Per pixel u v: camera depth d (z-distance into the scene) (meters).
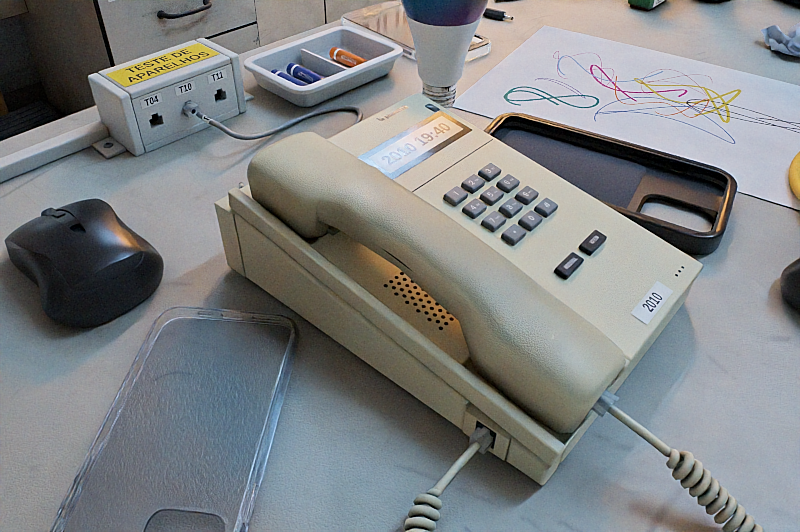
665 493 0.257
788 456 0.269
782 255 0.372
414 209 0.279
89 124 0.461
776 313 0.335
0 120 1.756
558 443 0.243
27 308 0.334
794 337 0.322
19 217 0.394
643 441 0.275
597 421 0.283
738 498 0.254
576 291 0.299
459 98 0.516
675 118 0.496
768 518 0.248
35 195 0.412
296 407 0.288
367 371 0.304
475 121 0.489
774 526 0.245
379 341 0.284
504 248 0.313
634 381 0.300
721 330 0.326
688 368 0.306
